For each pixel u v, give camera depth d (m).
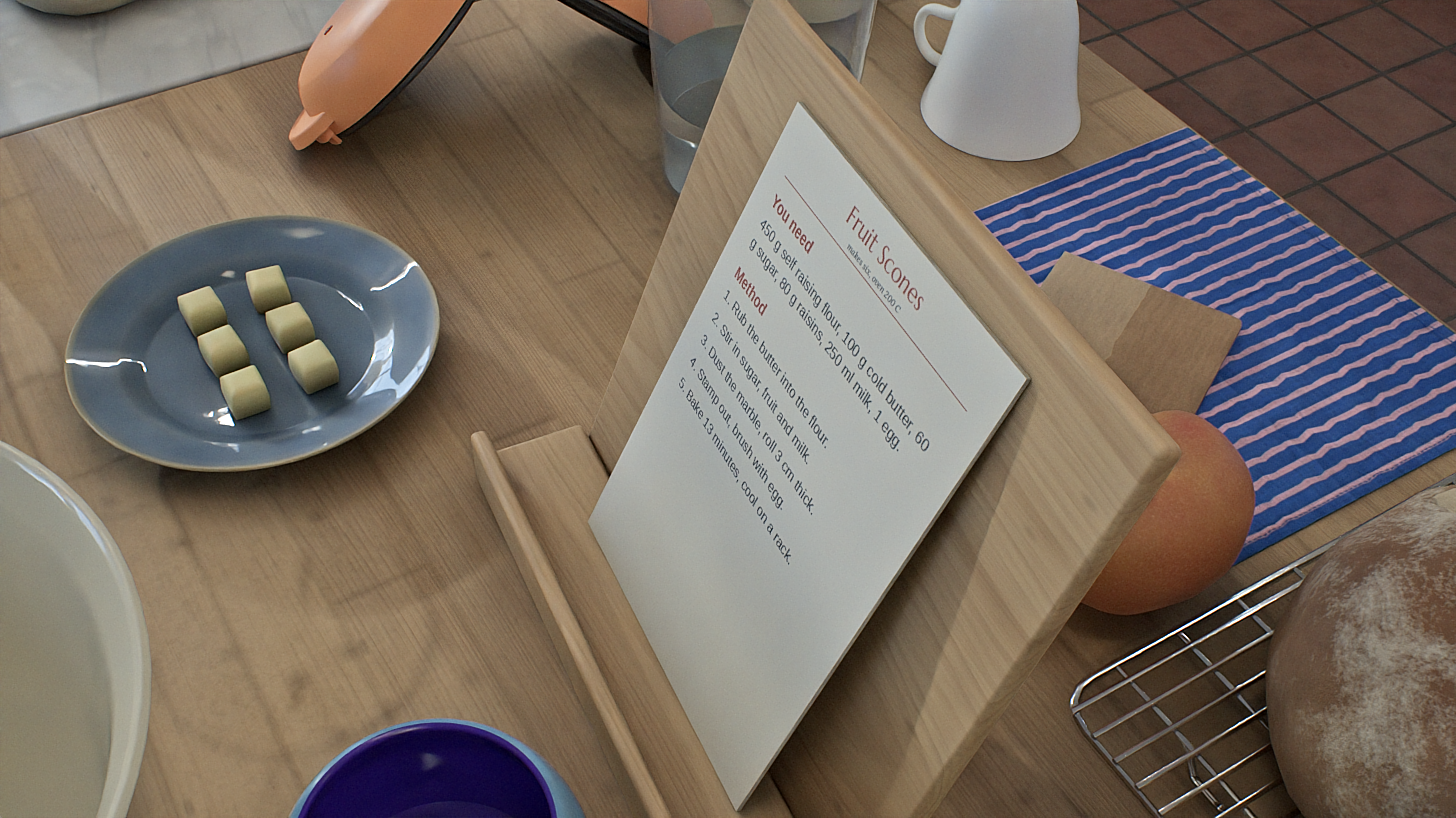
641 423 0.619
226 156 0.840
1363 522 0.682
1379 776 0.505
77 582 0.497
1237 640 0.637
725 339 0.573
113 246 0.788
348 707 0.605
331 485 0.682
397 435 0.704
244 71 0.895
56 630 0.525
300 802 0.507
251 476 0.685
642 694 0.596
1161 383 0.731
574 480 0.669
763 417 0.552
